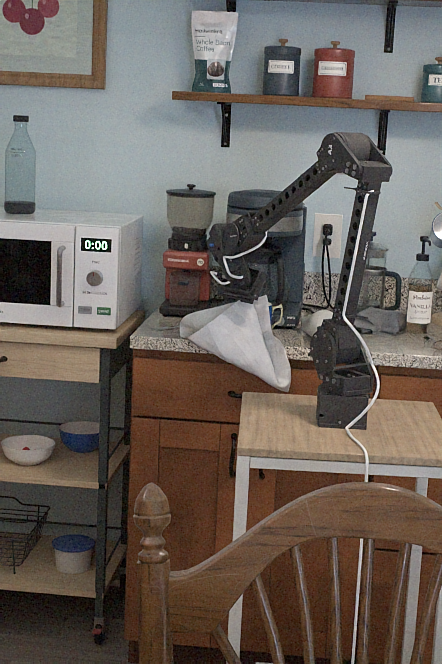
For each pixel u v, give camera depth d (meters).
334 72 3.134
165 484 2.951
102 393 3.092
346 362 2.387
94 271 3.024
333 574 1.260
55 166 3.426
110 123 3.385
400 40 3.254
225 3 3.286
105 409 3.099
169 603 1.257
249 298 2.736
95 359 3.074
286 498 2.923
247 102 3.143
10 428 3.595
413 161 3.312
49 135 3.410
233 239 2.607
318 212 3.368
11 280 3.086
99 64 3.333
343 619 2.959
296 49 3.155
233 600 1.260
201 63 3.205
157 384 2.895
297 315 3.023
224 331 2.784
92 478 3.173
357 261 2.309
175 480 2.946
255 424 2.348
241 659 3.115
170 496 2.955
